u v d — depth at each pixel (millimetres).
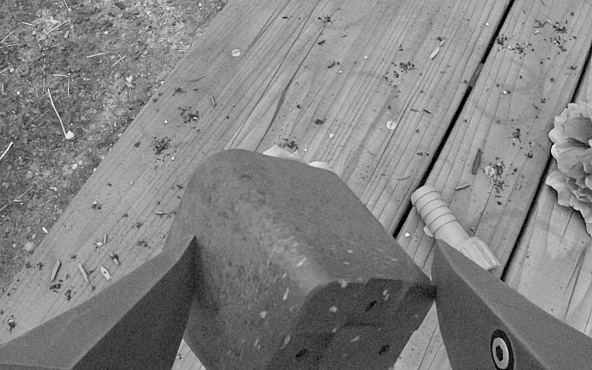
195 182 129
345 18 437
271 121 399
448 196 367
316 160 384
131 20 1482
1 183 1284
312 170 146
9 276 1182
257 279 107
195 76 420
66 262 361
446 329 110
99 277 356
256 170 127
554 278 338
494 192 366
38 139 1333
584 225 352
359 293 104
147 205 376
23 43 1473
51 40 1470
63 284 355
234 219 116
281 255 104
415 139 387
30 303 350
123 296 94
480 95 400
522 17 430
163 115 407
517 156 377
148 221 371
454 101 399
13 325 344
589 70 406
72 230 371
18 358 73
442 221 337
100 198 381
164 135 399
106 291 95
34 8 1526
